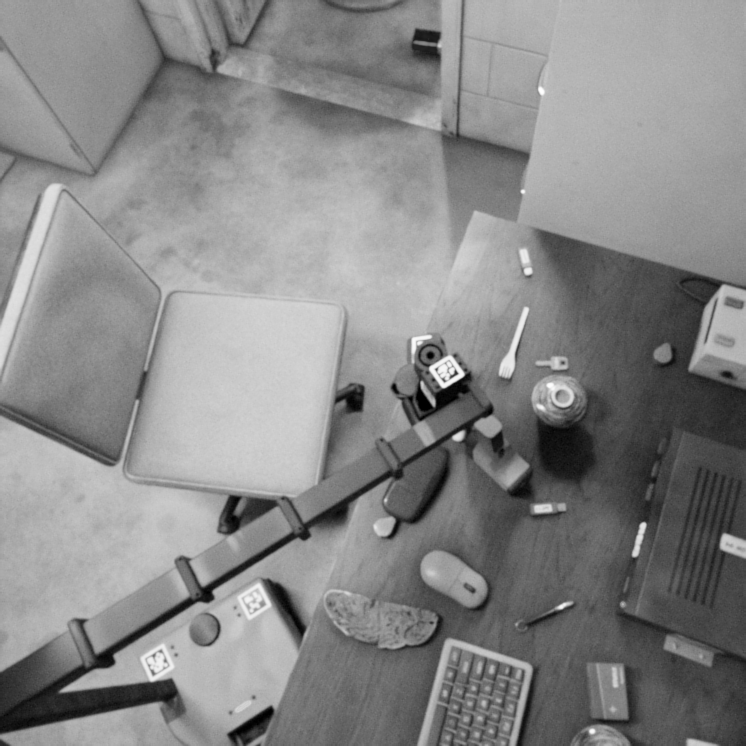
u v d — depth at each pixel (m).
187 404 1.586
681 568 1.070
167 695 1.614
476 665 1.084
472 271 1.338
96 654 0.799
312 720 1.096
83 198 2.373
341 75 2.463
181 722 1.647
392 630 1.118
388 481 1.214
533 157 1.245
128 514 1.991
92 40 2.186
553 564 1.146
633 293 1.297
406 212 2.255
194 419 1.573
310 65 2.490
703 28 0.905
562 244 1.342
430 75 2.434
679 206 1.219
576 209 1.332
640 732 1.055
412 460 0.874
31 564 1.964
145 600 0.814
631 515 1.163
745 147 1.051
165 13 2.335
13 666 0.799
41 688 0.789
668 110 1.043
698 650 1.085
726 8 0.869
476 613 1.130
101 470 2.041
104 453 1.482
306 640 1.136
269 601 1.724
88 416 1.405
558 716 1.071
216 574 0.820
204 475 1.536
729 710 1.056
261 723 1.681
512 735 1.049
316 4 2.586
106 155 2.421
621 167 1.186
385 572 1.163
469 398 0.873
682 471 1.119
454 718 1.062
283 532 0.830
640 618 1.053
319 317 1.639
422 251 2.202
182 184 2.360
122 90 2.391
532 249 1.344
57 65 2.086
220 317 1.655
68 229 1.309
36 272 1.243
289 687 1.114
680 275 1.301
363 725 1.088
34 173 2.425
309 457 1.529
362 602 1.137
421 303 2.142
